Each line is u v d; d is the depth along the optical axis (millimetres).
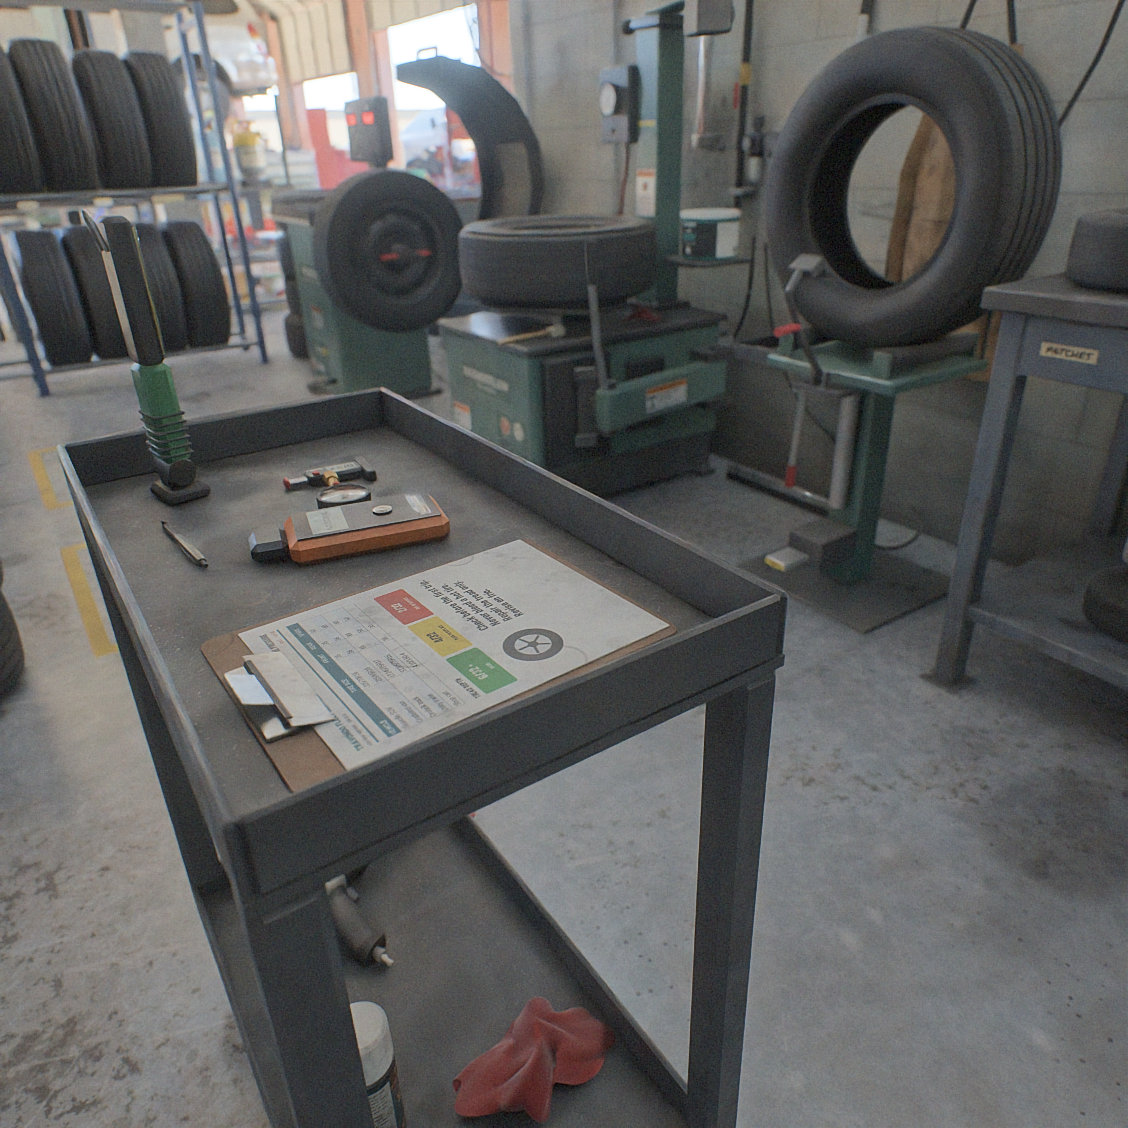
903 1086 1178
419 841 1417
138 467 1052
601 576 780
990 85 1724
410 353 4325
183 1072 1227
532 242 2607
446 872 1355
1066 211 2161
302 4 17234
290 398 4474
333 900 1257
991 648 2144
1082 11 2023
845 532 2339
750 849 727
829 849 1562
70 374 5084
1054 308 1553
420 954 1221
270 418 1121
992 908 1438
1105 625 1766
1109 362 1525
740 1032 836
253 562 828
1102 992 1298
